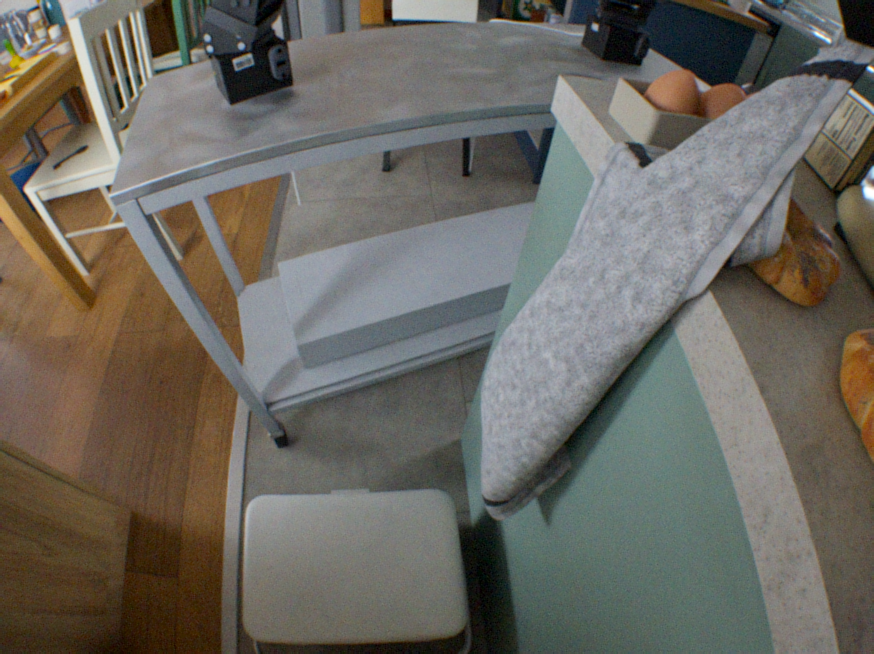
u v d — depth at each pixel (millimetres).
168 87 544
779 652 118
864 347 148
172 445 1028
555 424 320
